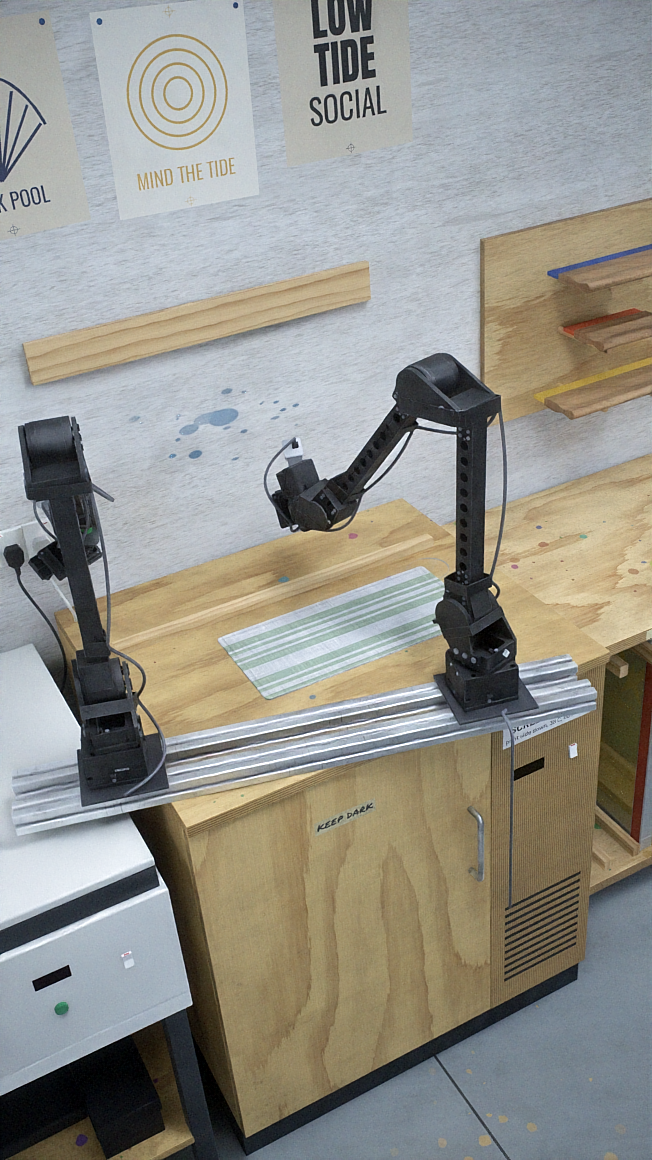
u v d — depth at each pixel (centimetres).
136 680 212.4
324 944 208.8
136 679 212.7
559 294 258.4
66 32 188.4
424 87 222.3
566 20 230.1
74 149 197.2
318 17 206.5
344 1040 225.2
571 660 200.5
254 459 242.7
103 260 208.4
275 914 198.8
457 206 237.8
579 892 240.9
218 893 189.8
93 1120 210.2
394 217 232.1
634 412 288.8
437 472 267.7
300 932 204.1
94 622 171.3
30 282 204.0
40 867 178.5
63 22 187.5
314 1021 217.9
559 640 211.8
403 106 222.0
